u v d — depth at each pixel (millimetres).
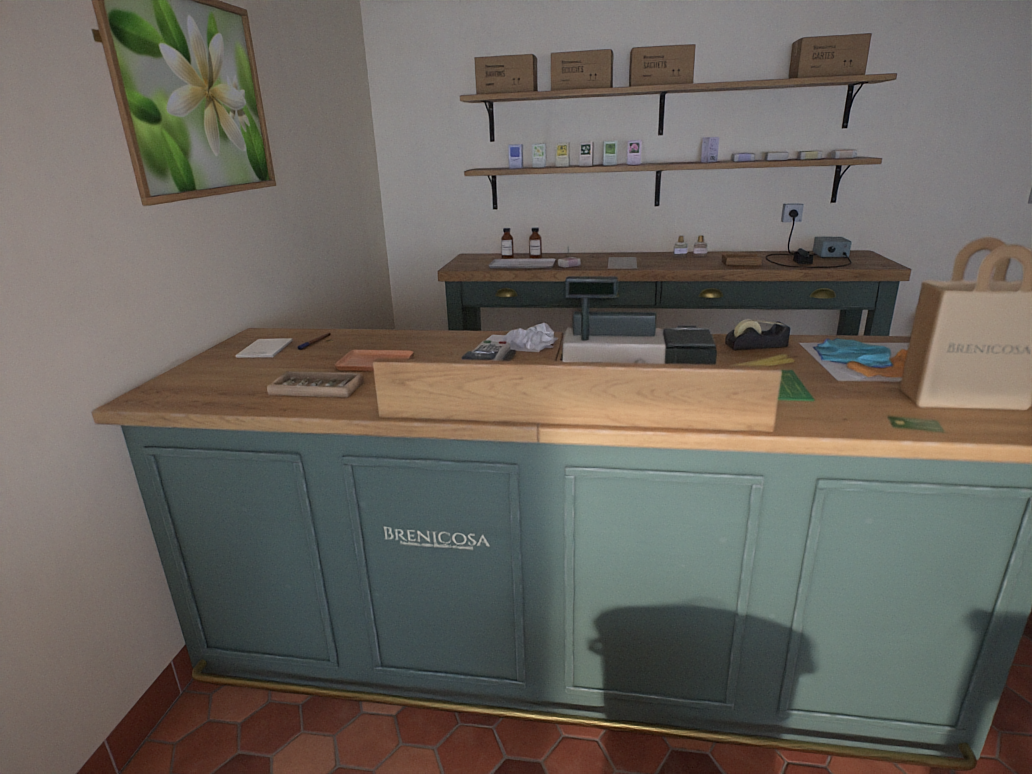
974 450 1115
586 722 1507
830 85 2708
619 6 2743
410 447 1364
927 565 1269
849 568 1301
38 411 1325
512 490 1352
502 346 1602
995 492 1180
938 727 1405
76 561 1431
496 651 1546
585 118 2933
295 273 2381
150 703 1678
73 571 1423
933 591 1289
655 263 2835
